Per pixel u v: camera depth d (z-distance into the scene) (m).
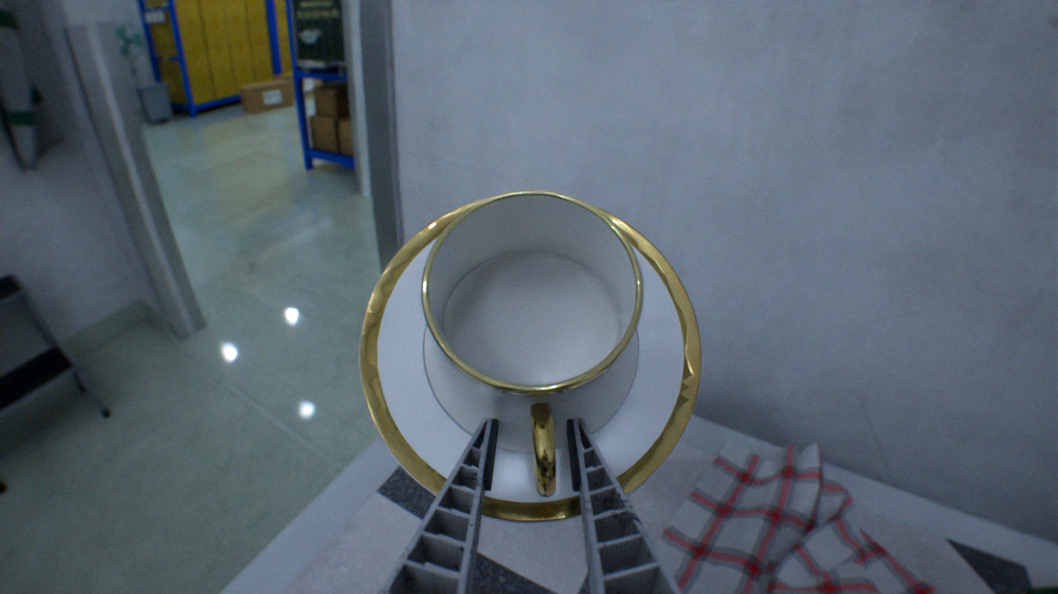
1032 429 0.364
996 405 0.376
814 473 0.337
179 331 1.621
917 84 0.304
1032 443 0.369
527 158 0.521
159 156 3.589
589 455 0.138
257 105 4.882
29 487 1.024
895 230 0.365
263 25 5.190
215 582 0.934
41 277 1.311
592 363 0.181
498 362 0.181
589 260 0.169
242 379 1.518
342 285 2.054
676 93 0.410
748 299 0.473
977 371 0.374
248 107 4.818
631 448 0.169
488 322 0.187
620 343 0.126
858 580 0.238
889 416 0.446
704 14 0.362
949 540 0.305
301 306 1.902
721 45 0.369
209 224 2.496
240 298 1.915
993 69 0.269
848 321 0.426
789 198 0.404
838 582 0.244
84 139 1.272
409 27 0.505
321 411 1.443
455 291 0.188
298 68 2.877
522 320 0.188
